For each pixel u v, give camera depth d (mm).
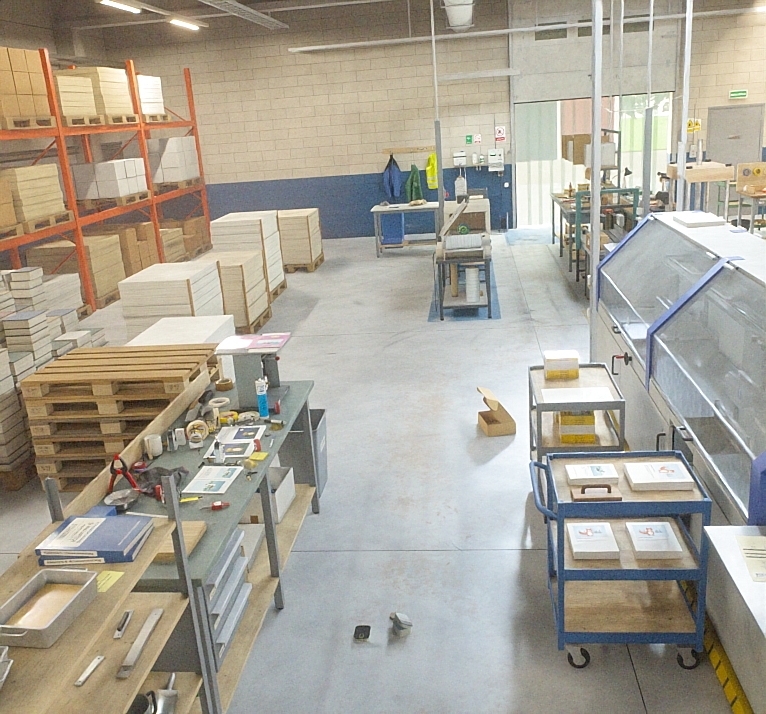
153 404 5693
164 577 2887
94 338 7259
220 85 15923
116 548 2423
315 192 16389
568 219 11644
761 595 2548
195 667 2866
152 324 7935
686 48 7643
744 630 3162
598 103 6391
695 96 15055
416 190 16114
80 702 2283
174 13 12516
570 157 12664
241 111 16039
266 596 3941
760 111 15017
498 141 15690
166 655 3095
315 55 15553
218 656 3127
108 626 2625
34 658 2015
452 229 10720
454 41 15205
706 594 3690
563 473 3587
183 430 4065
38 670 1968
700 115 15150
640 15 14671
